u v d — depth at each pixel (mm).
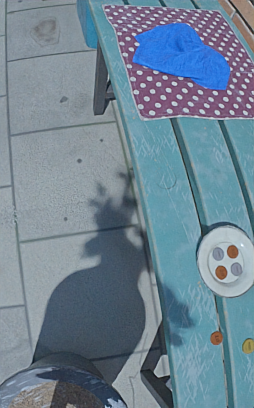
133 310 843
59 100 994
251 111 493
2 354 813
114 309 844
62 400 523
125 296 851
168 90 499
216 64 505
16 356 813
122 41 526
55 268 868
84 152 948
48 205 909
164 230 442
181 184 458
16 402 521
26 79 1017
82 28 1047
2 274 864
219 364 398
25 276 863
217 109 491
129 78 503
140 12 553
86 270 867
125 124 486
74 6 1125
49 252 878
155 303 847
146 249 881
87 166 937
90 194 917
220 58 504
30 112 983
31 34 1077
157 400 600
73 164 939
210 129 482
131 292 854
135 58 504
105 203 911
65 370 528
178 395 389
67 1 1135
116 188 922
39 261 873
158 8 558
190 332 409
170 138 476
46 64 1034
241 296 420
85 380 527
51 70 1027
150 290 855
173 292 422
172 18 551
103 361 811
